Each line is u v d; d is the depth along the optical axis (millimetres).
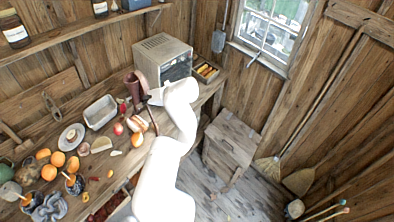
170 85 535
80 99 805
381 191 542
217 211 1380
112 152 745
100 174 657
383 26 502
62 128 759
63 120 749
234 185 1437
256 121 1484
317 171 1152
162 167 285
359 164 773
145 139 838
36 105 592
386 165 571
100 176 651
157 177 267
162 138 331
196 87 509
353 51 647
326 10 662
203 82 1236
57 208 503
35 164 543
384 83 610
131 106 991
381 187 551
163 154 304
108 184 635
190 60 1070
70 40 539
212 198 1461
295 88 1056
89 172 650
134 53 988
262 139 1516
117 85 1020
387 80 595
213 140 1332
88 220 866
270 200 1471
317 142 1065
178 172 1620
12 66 491
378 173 602
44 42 450
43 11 523
